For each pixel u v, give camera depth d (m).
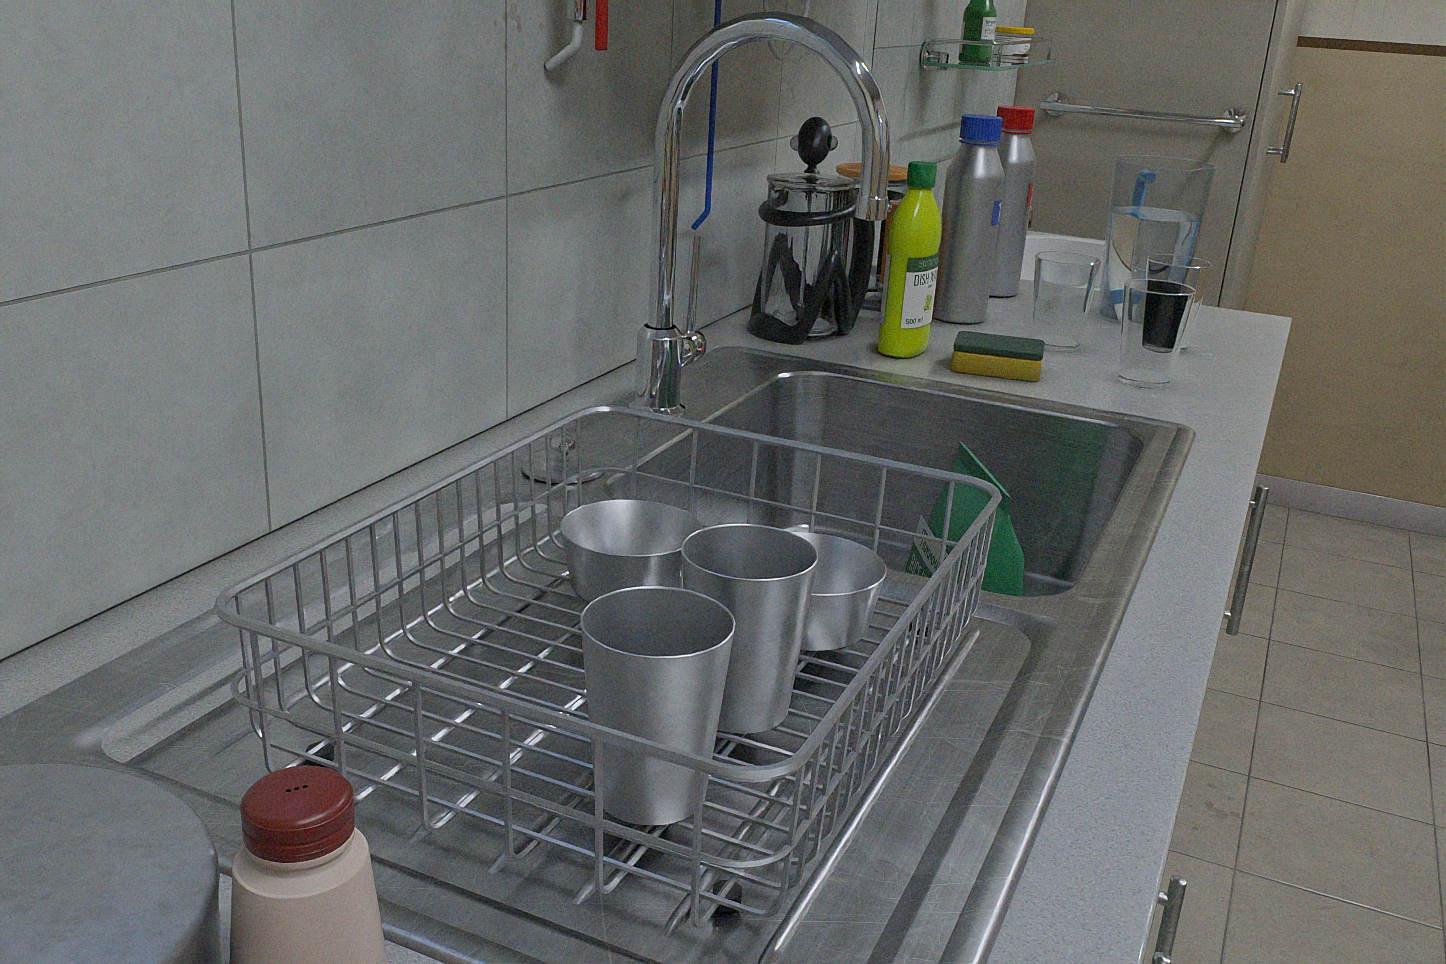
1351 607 3.052
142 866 0.481
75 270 0.740
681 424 0.918
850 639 0.793
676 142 1.135
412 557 0.908
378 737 0.704
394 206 0.983
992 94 2.580
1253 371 1.496
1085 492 1.302
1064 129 2.760
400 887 0.582
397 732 0.685
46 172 0.711
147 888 0.471
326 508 0.979
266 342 0.889
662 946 0.565
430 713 0.702
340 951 0.467
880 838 0.645
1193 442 1.241
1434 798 2.325
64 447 0.757
